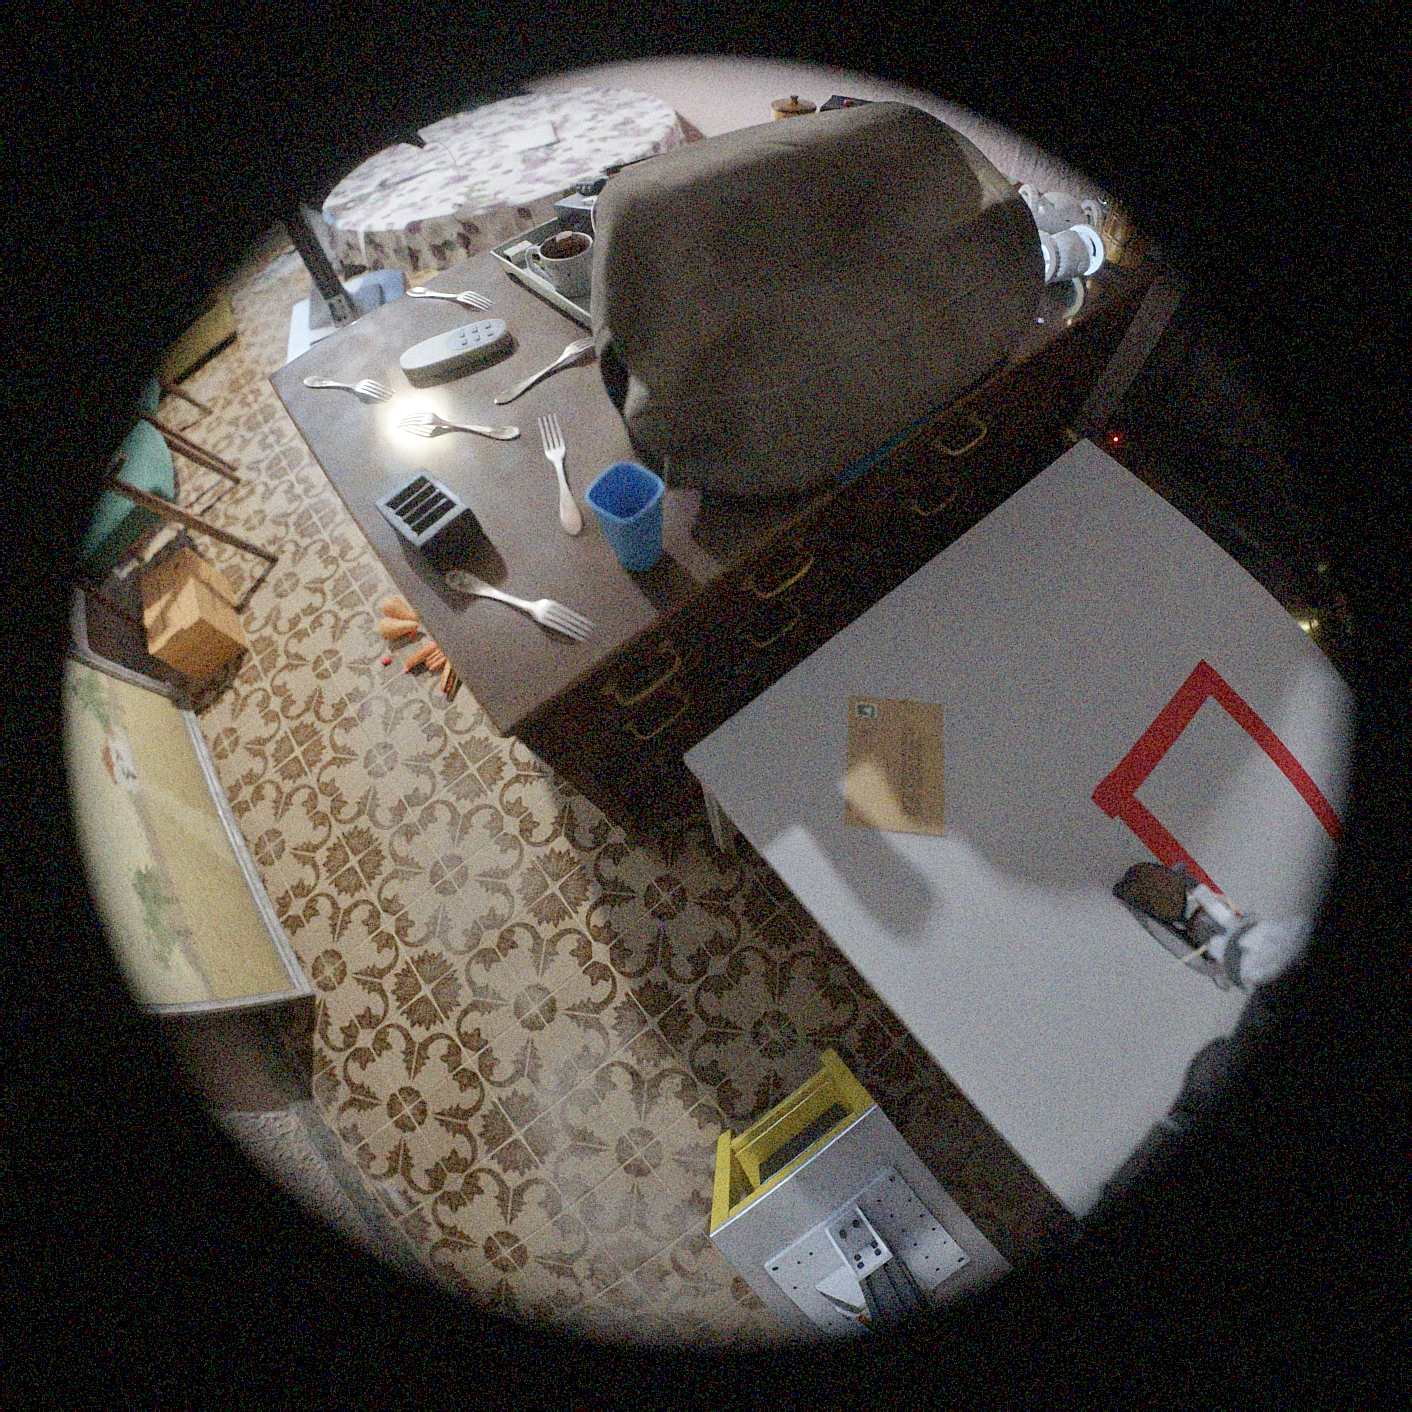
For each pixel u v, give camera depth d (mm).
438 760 1520
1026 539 772
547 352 768
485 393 742
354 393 764
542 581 619
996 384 776
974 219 572
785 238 553
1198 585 735
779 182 511
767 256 554
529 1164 1153
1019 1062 537
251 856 1437
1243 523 969
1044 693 686
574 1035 1257
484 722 1556
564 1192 1129
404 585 627
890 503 844
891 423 609
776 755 672
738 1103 1190
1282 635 701
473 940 1343
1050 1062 534
